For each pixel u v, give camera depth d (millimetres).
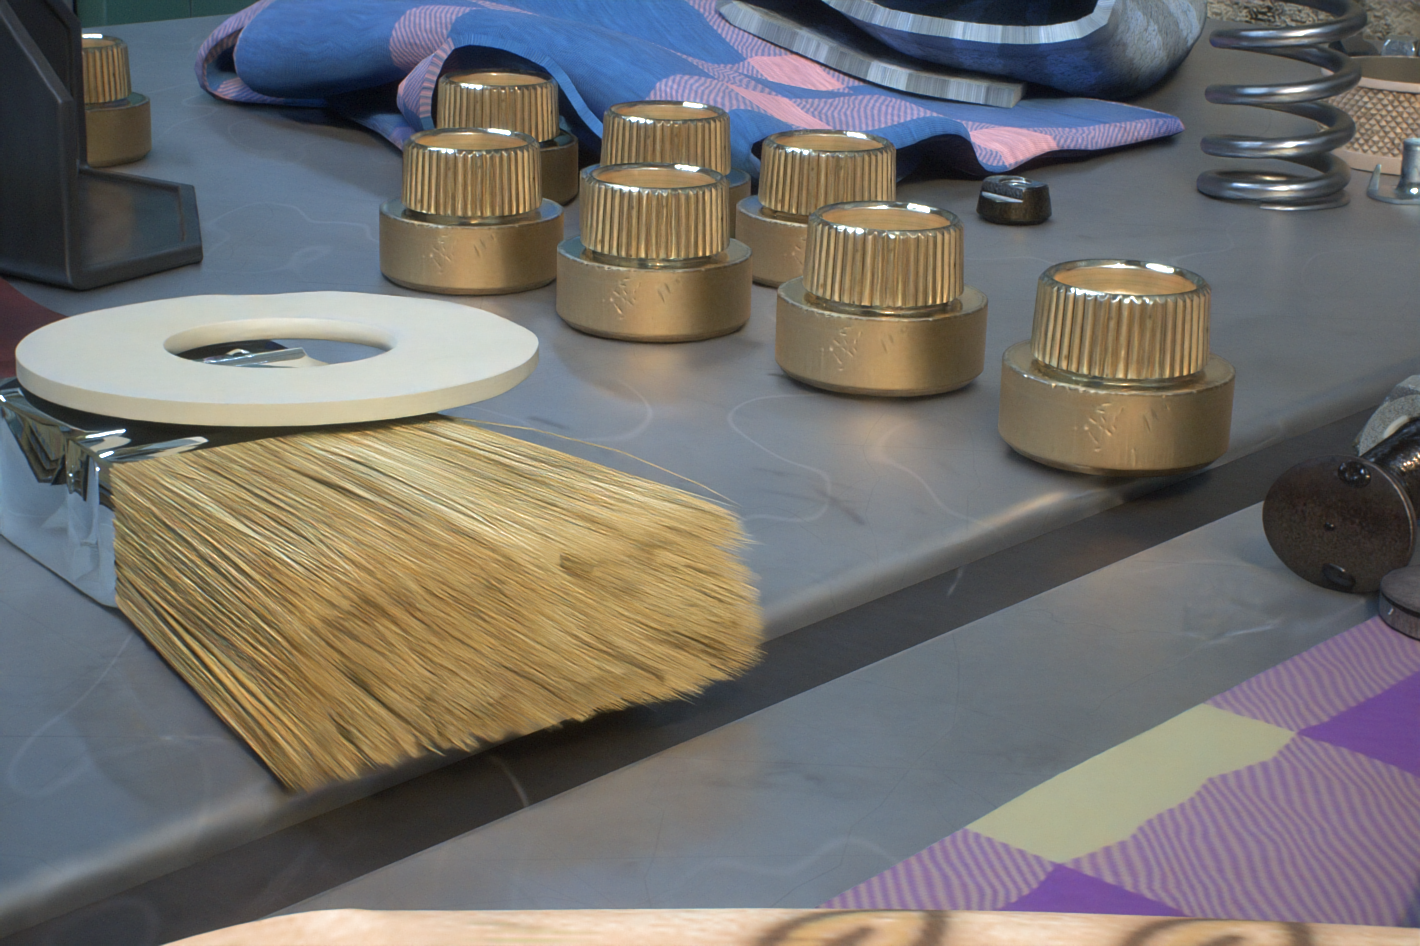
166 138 528
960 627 274
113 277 405
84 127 477
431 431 274
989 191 474
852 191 413
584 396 353
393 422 278
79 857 215
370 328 308
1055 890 211
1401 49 599
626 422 341
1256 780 233
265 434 273
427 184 405
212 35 561
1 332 320
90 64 492
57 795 226
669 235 379
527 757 246
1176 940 112
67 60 472
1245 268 442
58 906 213
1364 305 419
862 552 294
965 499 314
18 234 400
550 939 106
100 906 215
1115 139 541
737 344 382
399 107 501
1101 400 317
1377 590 287
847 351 351
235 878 220
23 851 215
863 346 350
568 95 475
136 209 450
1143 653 266
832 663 272
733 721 248
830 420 345
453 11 501
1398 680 257
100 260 412
